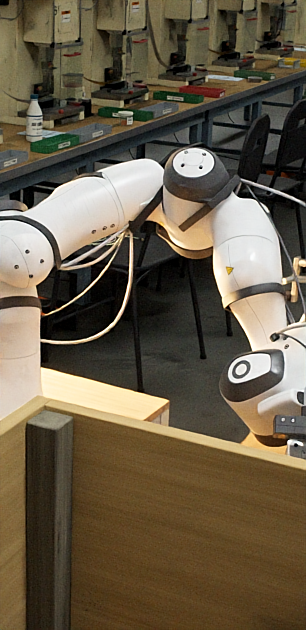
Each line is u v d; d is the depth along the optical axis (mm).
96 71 5560
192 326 4842
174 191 1861
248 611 945
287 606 926
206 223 1889
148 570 979
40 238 1812
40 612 1009
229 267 1801
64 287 5266
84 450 970
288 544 908
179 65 6197
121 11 5397
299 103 5045
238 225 1835
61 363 4403
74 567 1015
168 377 4312
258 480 902
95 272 5110
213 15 6740
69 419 959
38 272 1815
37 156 4403
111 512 978
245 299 1808
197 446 918
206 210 1856
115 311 4984
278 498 899
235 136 8861
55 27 4854
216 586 952
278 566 918
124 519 974
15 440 941
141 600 992
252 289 1788
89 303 5066
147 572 980
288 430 1521
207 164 1851
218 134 8913
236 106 6203
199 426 3917
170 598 977
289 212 6712
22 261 1795
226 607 954
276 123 9458
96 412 963
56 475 955
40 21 4846
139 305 5069
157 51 6006
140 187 1919
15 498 960
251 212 1855
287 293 2294
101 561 999
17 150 4333
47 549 983
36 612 1011
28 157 4380
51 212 1864
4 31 4886
